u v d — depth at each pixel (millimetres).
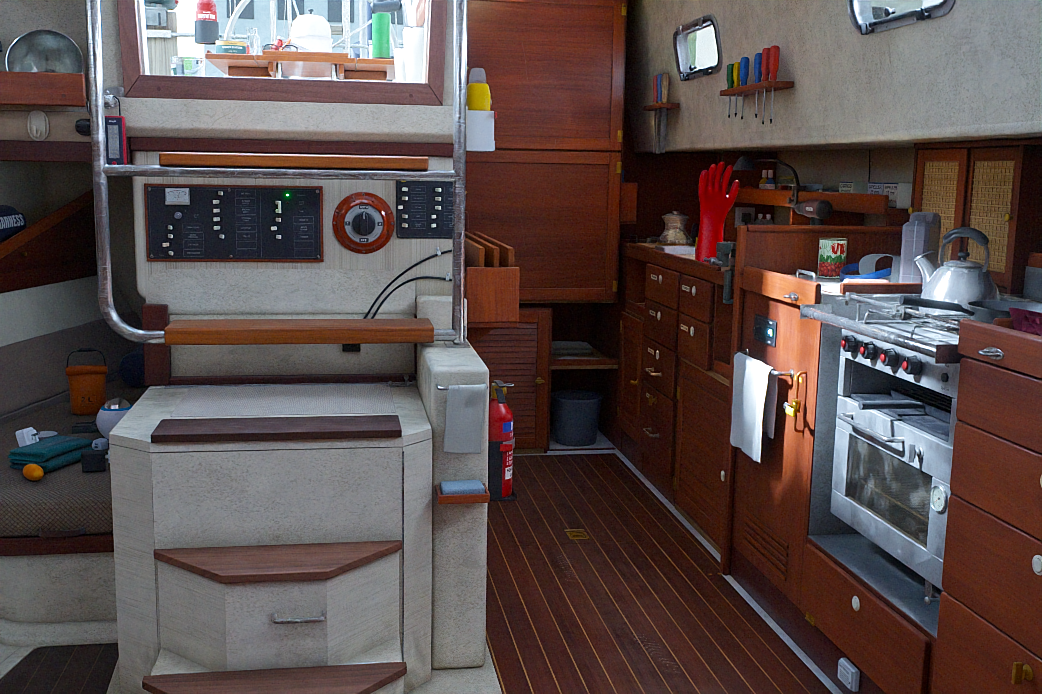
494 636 2737
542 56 4261
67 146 2708
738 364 2948
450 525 2489
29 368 3668
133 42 2688
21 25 2815
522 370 4437
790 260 3053
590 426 4638
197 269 2820
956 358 1970
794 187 3707
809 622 2586
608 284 4449
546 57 4264
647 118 4568
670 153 4896
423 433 2380
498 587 3059
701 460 3478
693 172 4939
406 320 2783
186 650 2246
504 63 4242
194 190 2778
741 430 2939
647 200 4926
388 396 2722
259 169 2567
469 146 2975
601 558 3303
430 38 2799
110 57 2704
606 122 4343
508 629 2780
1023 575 1775
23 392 3577
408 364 2931
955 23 2243
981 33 2163
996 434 1846
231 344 2613
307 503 2315
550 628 2790
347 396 2714
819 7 2825
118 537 2337
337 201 2849
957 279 2333
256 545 2295
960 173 2832
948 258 2904
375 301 2884
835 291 2628
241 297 2835
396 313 2900
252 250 2825
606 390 4780
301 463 2299
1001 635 1836
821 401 2592
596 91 4317
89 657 2582
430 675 2496
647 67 4420
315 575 2154
